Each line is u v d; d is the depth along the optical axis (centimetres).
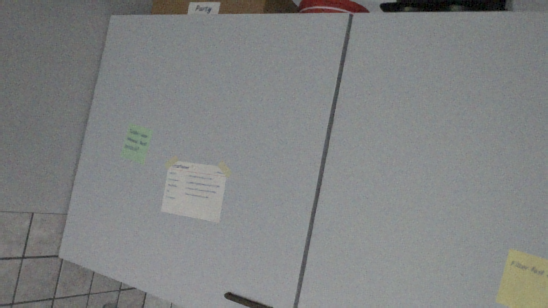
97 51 112.2
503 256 65.6
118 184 103.9
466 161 69.7
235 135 90.5
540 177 64.8
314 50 84.8
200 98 96.0
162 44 103.5
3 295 100.9
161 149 99.2
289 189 83.2
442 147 71.6
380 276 73.4
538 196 64.5
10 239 100.5
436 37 74.5
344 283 76.0
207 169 92.5
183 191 94.6
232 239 87.5
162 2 118.6
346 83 80.8
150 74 103.9
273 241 83.3
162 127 100.0
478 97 70.1
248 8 106.8
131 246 99.4
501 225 66.2
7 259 100.6
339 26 83.0
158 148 99.7
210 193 91.3
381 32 79.1
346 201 77.8
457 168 70.1
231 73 93.1
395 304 71.7
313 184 81.1
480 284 66.5
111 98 108.9
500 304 64.9
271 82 88.3
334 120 80.9
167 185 96.9
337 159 79.6
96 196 106.7
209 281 88.6
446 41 73.6
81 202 108.8
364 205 76.2
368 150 77.2
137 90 105.2
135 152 102.6
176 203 95.1
